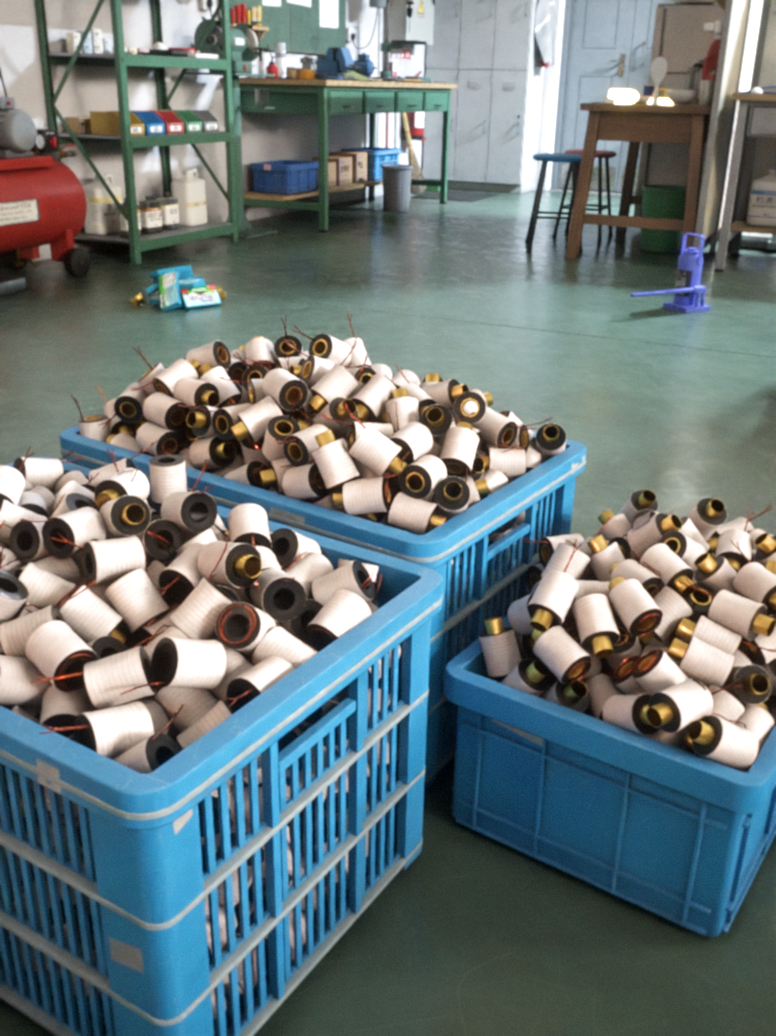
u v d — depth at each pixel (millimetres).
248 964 865
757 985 973
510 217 6763
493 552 1213
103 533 986
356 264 4847
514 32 7865
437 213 6886
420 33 7683
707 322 3791
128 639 958
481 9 7906
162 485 1135
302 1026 919
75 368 2994
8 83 4394
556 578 1061
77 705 804
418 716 1029
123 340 3329
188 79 5514
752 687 1001
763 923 1046
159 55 4732
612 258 5196
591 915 1051
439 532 1088
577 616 1060
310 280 4424
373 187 7640
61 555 958
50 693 818
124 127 4474
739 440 2505
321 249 5265
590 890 1084
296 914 917
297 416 1247
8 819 818
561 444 1322
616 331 3615
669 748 971
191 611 862
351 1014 932
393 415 1225
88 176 4946
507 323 3699
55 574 955
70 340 3313
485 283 4449
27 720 753
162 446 1284
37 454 2302
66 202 4238
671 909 1035
